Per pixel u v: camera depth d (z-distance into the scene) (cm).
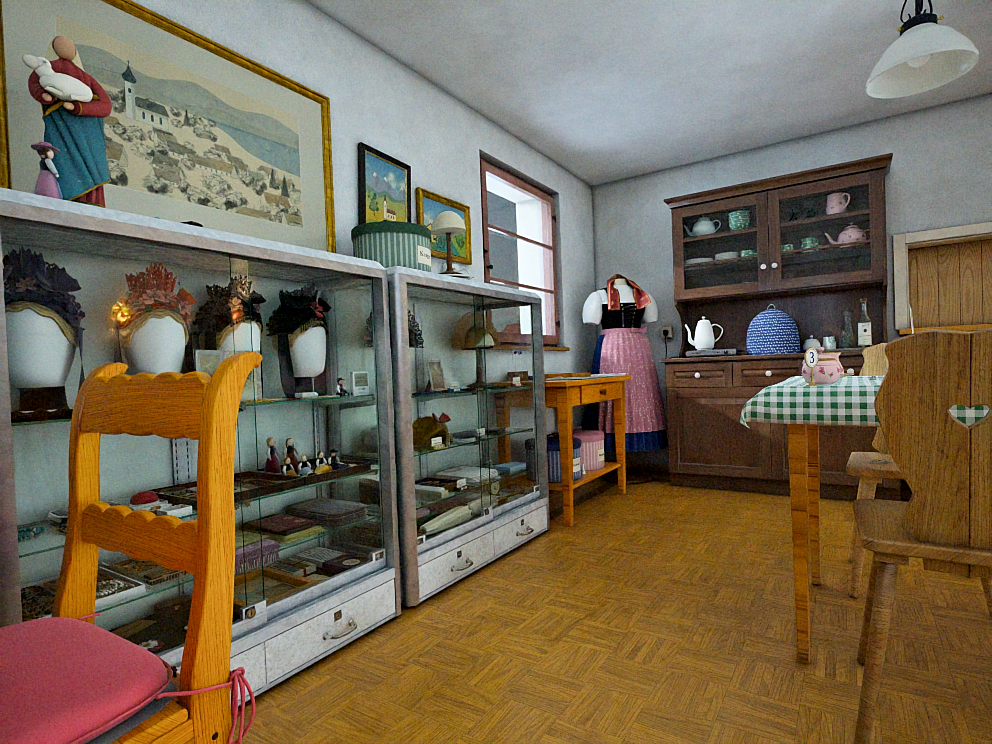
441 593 202.0
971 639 155.6
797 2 217.7
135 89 154.7
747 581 202.2
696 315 389.7
